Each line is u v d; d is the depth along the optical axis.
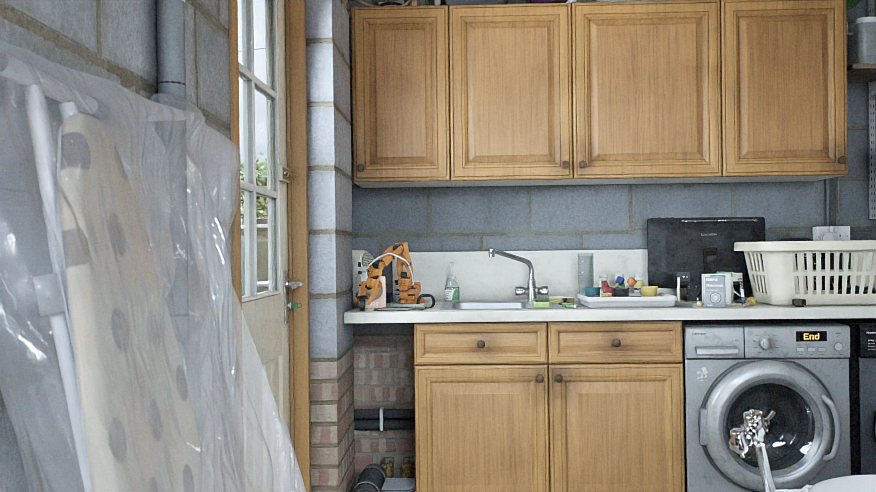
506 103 3.275
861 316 2.944
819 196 3.562
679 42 3.261
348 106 3.203
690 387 2.976
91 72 1.199
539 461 2.988
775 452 3.290
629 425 2.983
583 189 3.584
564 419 2.988
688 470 2.976
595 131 3.271
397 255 3.249
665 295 3.231
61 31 1.112
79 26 1.164
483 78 3.277
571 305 3.097
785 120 3.251
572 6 3.271
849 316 2.945
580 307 3.151
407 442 3.598
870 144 3.545
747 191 3.569
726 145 3.255
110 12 1.268
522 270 3.577
